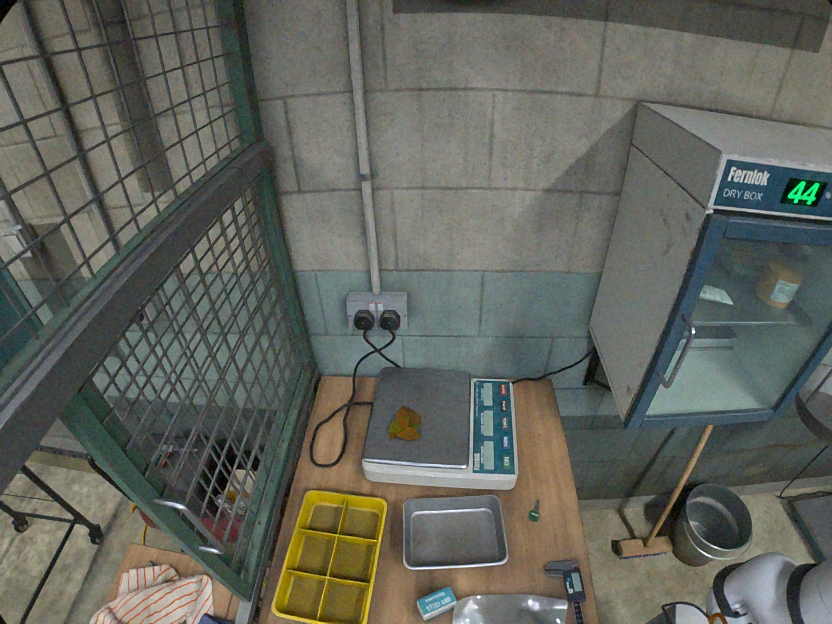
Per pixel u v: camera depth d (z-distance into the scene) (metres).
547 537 0.785
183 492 1.217
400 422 0.895
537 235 0.919
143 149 0.814
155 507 0.440
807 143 0.570
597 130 0.764
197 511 1.294
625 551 1.485
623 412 0.824
